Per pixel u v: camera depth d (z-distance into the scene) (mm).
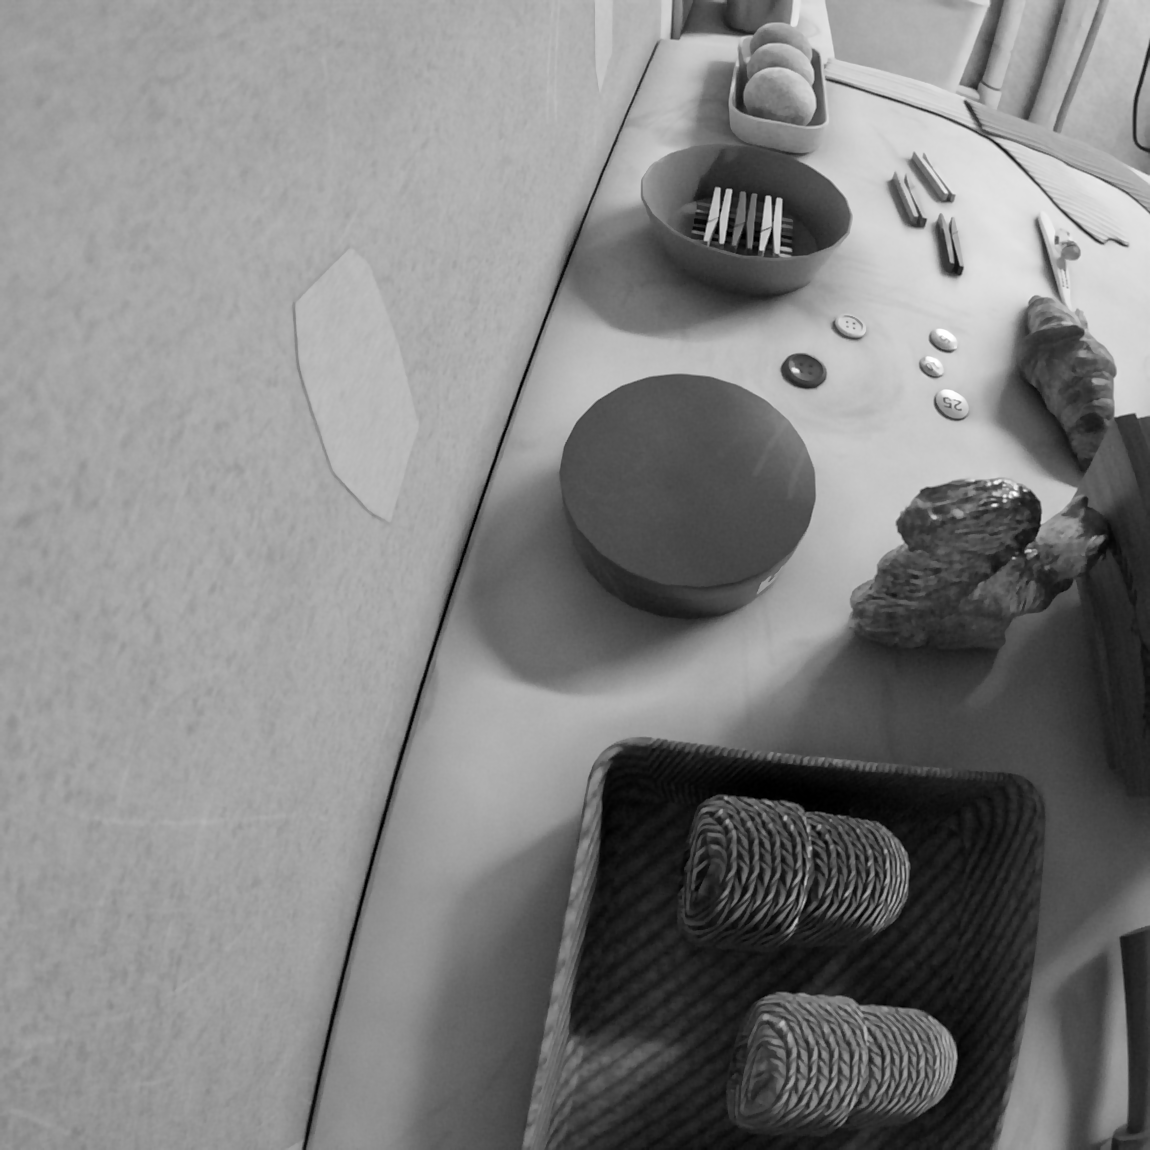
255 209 152
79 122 88
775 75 507
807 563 377
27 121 76
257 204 152
